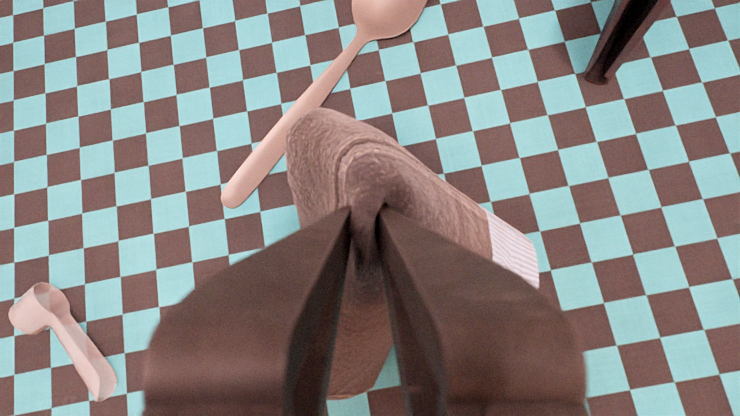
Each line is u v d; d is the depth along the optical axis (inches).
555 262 10.40
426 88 11.62
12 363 11.09
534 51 11.56
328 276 4.18
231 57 12.35
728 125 10.70
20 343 11.18
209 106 12.09
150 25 12.82
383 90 11.72
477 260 3.88
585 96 11.18
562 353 2.80
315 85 11.86
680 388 9.61
